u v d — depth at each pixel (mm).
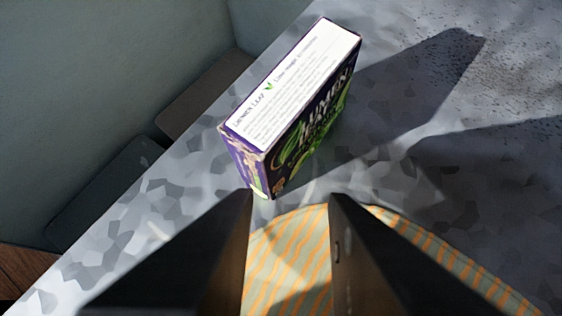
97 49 567
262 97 166
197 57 781
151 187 228
